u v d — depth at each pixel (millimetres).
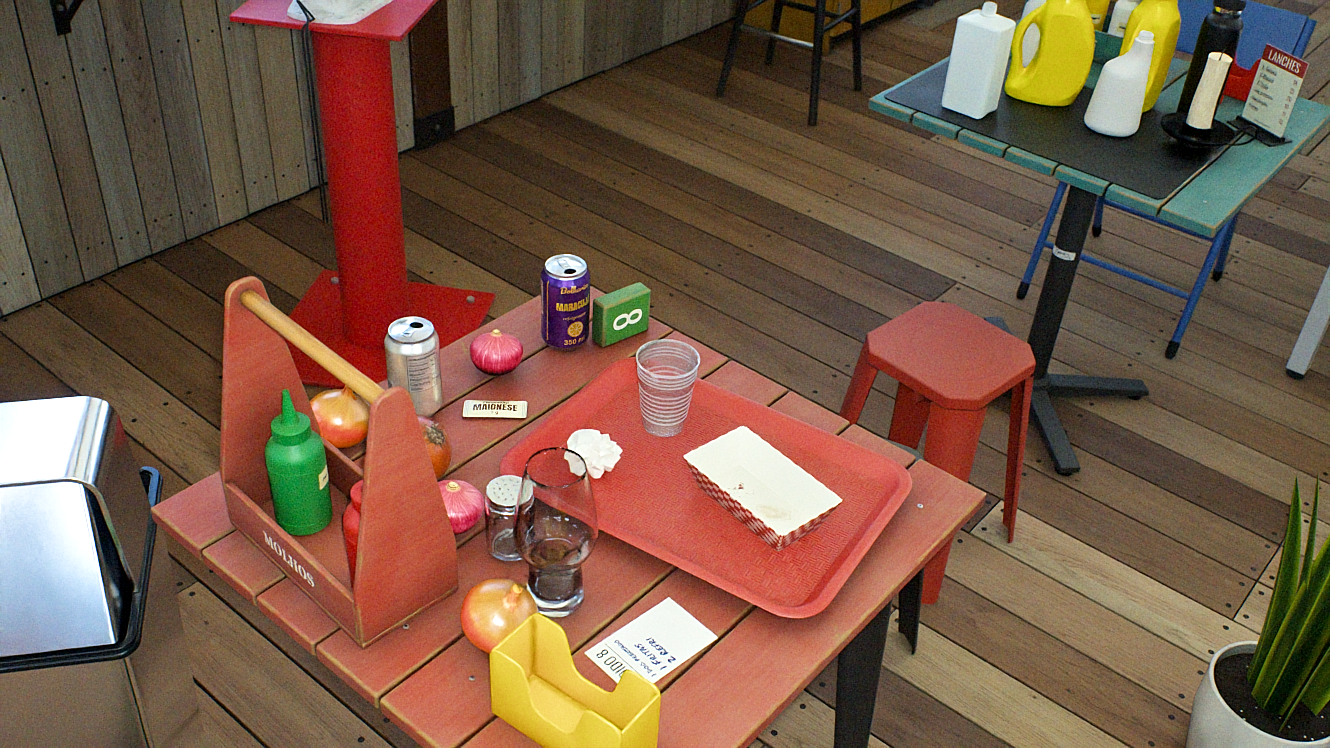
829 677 2245
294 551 1310
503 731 1217
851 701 2039
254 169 3340
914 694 2225
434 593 1330
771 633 1338
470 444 1556
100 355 2868
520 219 3476
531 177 3674
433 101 3727
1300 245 3632
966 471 2264
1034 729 2179
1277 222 3737
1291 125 2488
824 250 3440
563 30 4052
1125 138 2384
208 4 3027
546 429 1552
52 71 2798
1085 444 2826
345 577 1354
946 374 2235
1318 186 3948
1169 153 2344
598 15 4154
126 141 3014
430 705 1236
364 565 1226
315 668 2190
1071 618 2396
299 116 3384
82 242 3036
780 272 3335
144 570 1573
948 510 1512
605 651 1303
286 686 2155
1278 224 3727
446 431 1573
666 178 3719
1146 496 2695
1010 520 2512
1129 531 2603
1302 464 2815
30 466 1431
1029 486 2698
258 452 1394
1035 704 2223
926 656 2297
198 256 3227
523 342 1736
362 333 2907
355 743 2071
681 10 4492
